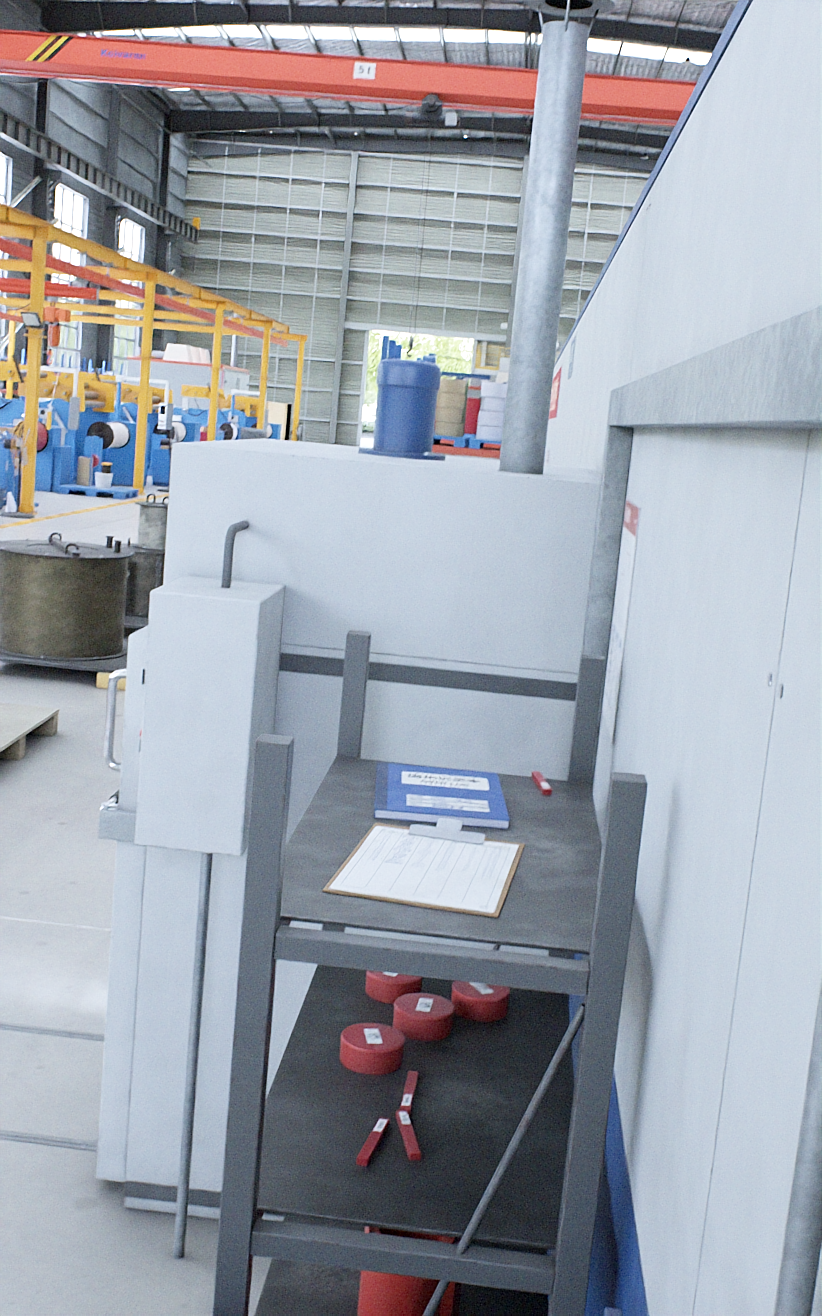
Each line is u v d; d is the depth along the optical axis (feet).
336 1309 7.168
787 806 3.373
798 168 4.100
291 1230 5.695
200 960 9.972
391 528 9.963
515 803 7.551
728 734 4.317
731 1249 3.500
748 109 5.286
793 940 3.168
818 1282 2.674
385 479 9.915
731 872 4.028
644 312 9.287
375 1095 6.816
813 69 4.021
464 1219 5.827
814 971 2.948
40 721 24.365
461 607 10.005
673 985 4.930
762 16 5.165
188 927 10.521
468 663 10.062
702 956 4.380
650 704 6.559
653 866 5.832
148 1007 10.640
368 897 5.862
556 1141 6.534
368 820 6.988
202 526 10.068
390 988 7.877
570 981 5.402
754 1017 3.507
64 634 30.229
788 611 3.596
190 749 9.274
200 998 10.026
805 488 3.540
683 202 7.414
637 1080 5.647
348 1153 6.261
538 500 9.852
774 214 4.444
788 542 3.687
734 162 5.533
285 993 10.537
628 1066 5.992
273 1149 6.237
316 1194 5.912
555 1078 7.167
